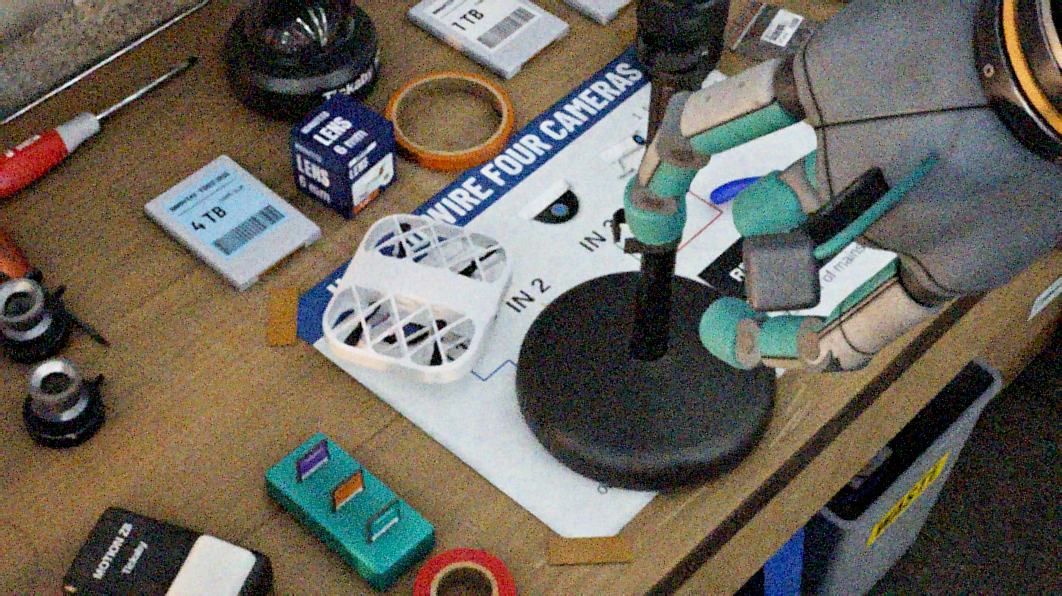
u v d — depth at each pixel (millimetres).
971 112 464
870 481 1851
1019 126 457
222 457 1084
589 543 1051
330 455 1061
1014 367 2121
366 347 1101
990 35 456
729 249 1205
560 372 1093
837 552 1712
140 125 1266
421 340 1146
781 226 615
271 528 1052
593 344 1102
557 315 1124
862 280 1190
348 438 1096
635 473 1060
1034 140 457
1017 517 2033
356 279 1130
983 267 494
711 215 1225
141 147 1252
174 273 1178
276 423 1102
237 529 1051
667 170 559
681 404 1076
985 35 458
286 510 1061
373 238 1174
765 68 518
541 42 1321
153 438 1092
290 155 1251
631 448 1061
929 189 475
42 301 1105
